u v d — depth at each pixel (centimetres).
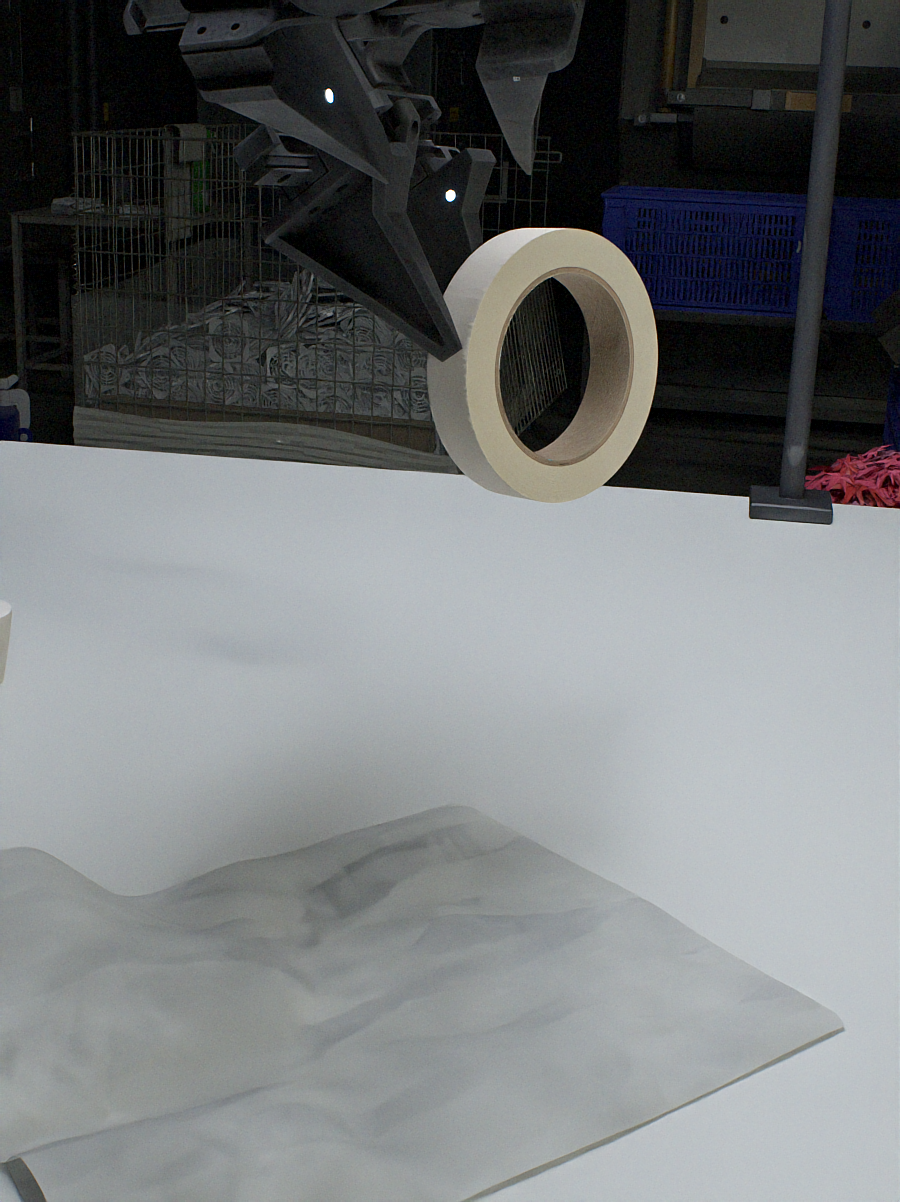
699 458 485.8
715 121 474.9
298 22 51.2
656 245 454.4
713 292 488.9
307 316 411.3
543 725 80.5
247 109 53.4
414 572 104.5
